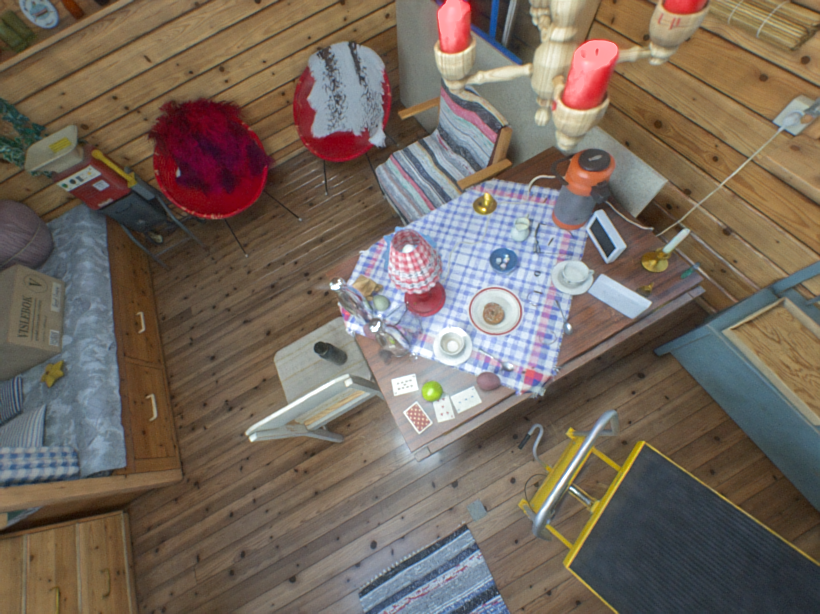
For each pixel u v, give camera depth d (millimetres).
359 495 1678
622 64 1448
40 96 1790
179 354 2223
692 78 1237
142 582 1704
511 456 1620
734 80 1121
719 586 855
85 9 1598
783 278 1271
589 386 1677
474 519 1545
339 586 1540
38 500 1238
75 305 1902
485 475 1608
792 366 1165
